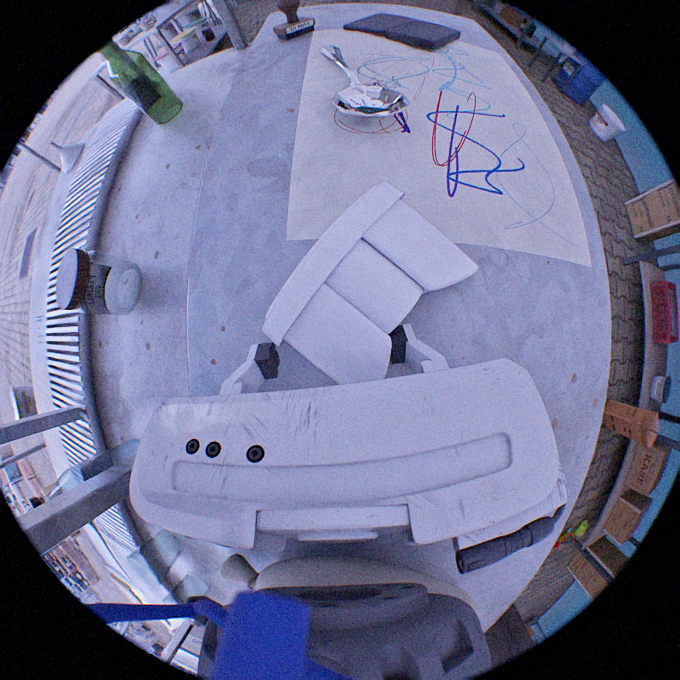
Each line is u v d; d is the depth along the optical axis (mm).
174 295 276
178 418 108
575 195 156
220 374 188
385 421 96
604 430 906
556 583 886
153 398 282
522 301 167
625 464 696
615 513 645
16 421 127
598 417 158
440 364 122
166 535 291
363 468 85
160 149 281
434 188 172
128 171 288
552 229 162
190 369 190
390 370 177
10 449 1744
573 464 161
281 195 182
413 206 173
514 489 62
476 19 852
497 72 157
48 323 282
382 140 174
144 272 281
